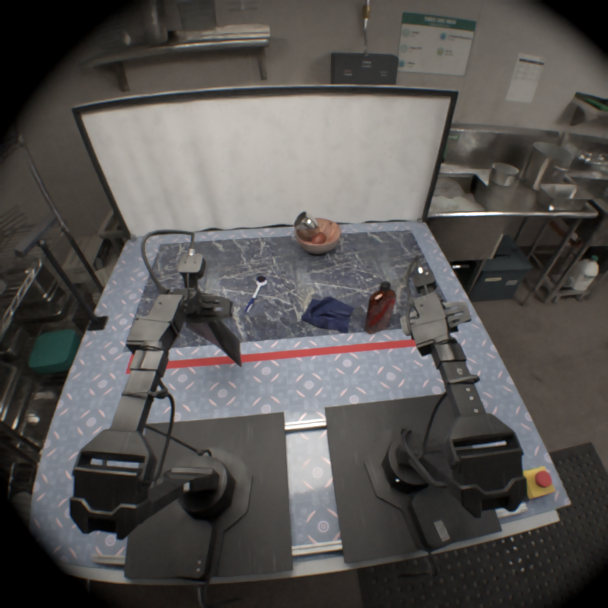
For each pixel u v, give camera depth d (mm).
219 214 1443
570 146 2056
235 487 753
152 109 1081
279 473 789
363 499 755
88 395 924
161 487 530
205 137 1185
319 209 1495
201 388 963
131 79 1514
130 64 1458
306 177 1367
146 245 1413
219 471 710
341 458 819
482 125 1931
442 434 868
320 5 1406
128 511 356
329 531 728
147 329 515
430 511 693
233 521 703
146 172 1258
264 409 927
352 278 1307
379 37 1548
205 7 1333
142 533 676
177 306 551
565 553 1383
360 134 1260
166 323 525
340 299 1227
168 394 515
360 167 1363
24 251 756
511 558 1381
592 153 2107
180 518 698
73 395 920
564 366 2136
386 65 1568
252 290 1242
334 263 1365
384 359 1055
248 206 1439
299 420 909
